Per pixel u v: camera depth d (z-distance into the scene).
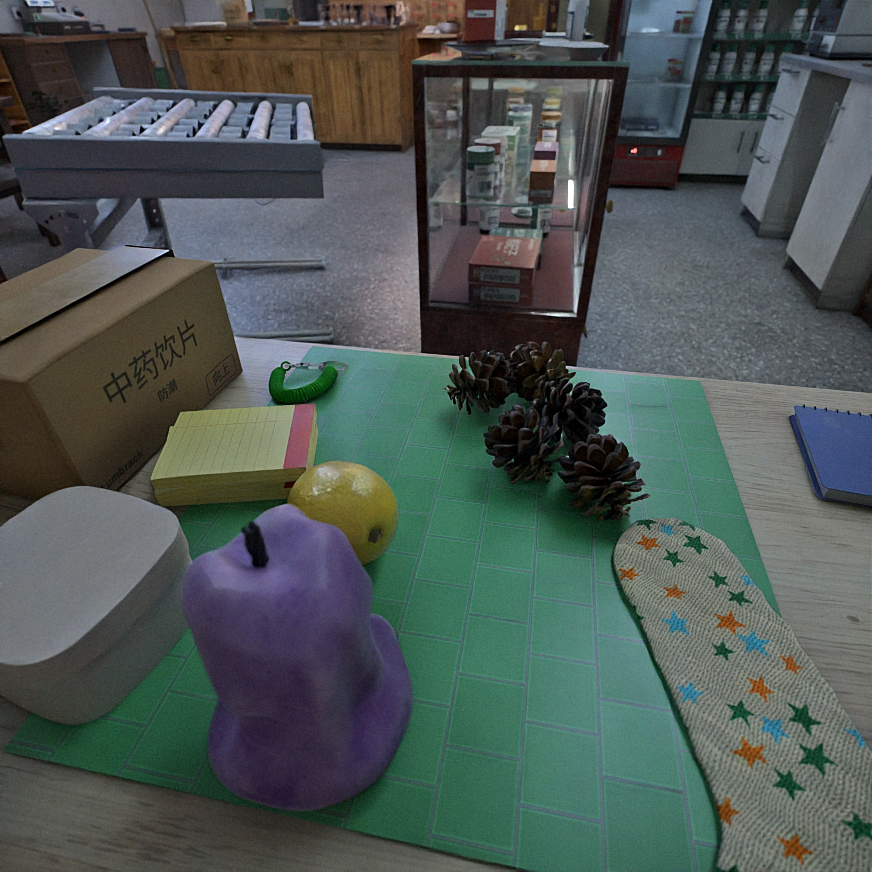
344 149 5.275
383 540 0.310
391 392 0.492
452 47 1.407
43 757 0.253
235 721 0.236
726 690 0.268
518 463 0.375
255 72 4.967
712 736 0.251
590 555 0.344
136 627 0.268
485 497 0.386
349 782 0.223
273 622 0.186
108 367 0.368
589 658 0.290
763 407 0.473
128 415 0.391
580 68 1.234
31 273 0.437
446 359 0.538
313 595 0.194
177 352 0.430
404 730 0.247
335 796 0.224
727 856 0.217
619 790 0.241
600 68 1.227
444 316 1.672
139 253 0.461
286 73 4.925
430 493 0.389
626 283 2.686
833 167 2.400
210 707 0.271
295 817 0.234
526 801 0.238
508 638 0.299
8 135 1.579
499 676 0.282
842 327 2.305
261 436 0.393
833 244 2.329
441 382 0.505
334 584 0.199
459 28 5.582
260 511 0.377
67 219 1.691
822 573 0.335
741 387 0.498
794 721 0.256
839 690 0.277
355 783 0.224
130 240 3.238
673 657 0.281
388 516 0.312
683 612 0.302
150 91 2.327
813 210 2.538
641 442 0.434
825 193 2.445
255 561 0.202
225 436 0.393
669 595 0.311
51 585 0.262
